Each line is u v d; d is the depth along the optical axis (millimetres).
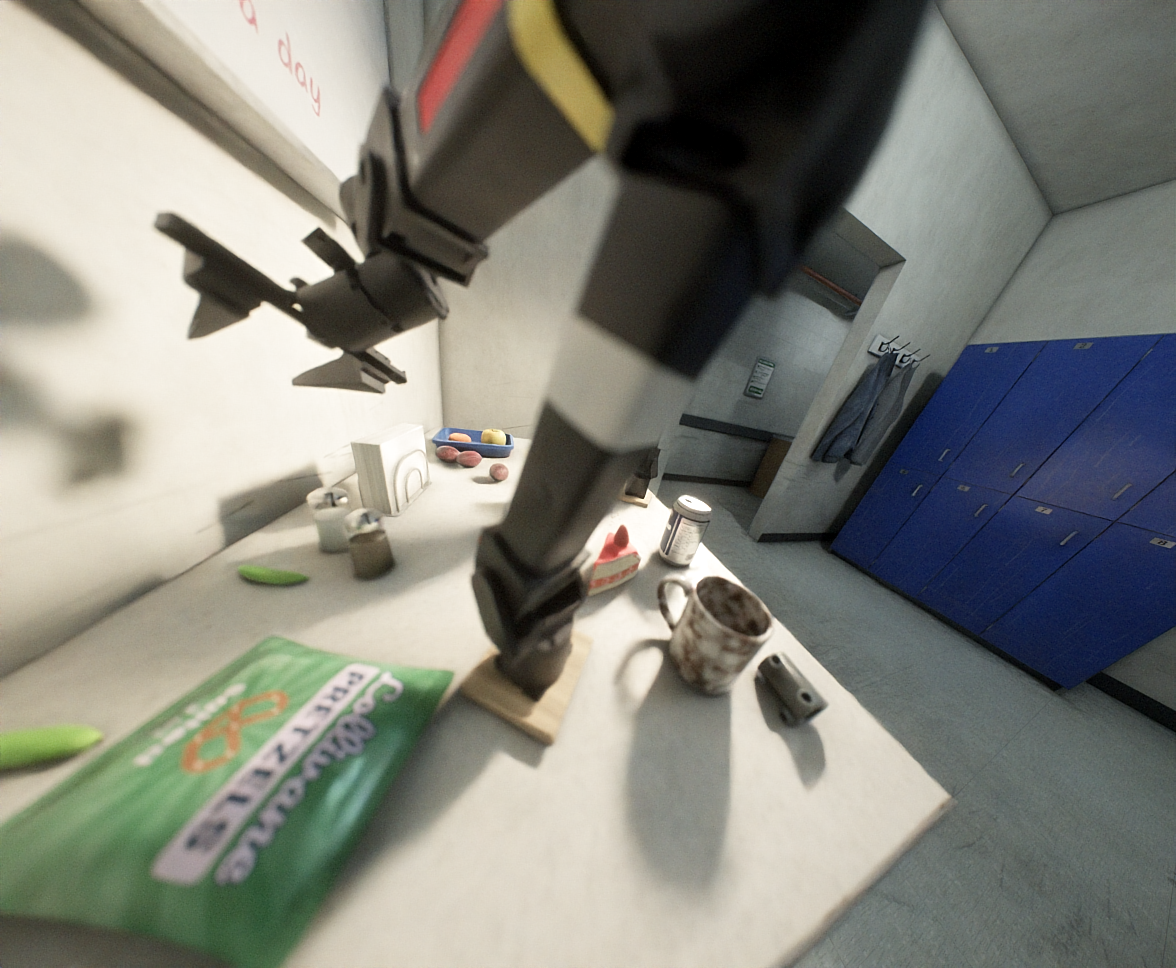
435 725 182
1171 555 1014
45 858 98
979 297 1653
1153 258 1259
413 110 126
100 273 194
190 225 153
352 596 260
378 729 155
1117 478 1124
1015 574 1353
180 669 179
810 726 233
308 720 147
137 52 199
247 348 304
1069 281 1470
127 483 217
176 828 107
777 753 209
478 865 134
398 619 248
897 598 1766
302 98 330
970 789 784
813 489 2057
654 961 119
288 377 360
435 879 127
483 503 489
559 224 884
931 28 934
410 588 283
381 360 278
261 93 282
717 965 121
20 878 96
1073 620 1195
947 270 1474
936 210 1281
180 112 228
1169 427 1032
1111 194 1346
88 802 110
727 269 69
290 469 375
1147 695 1211
